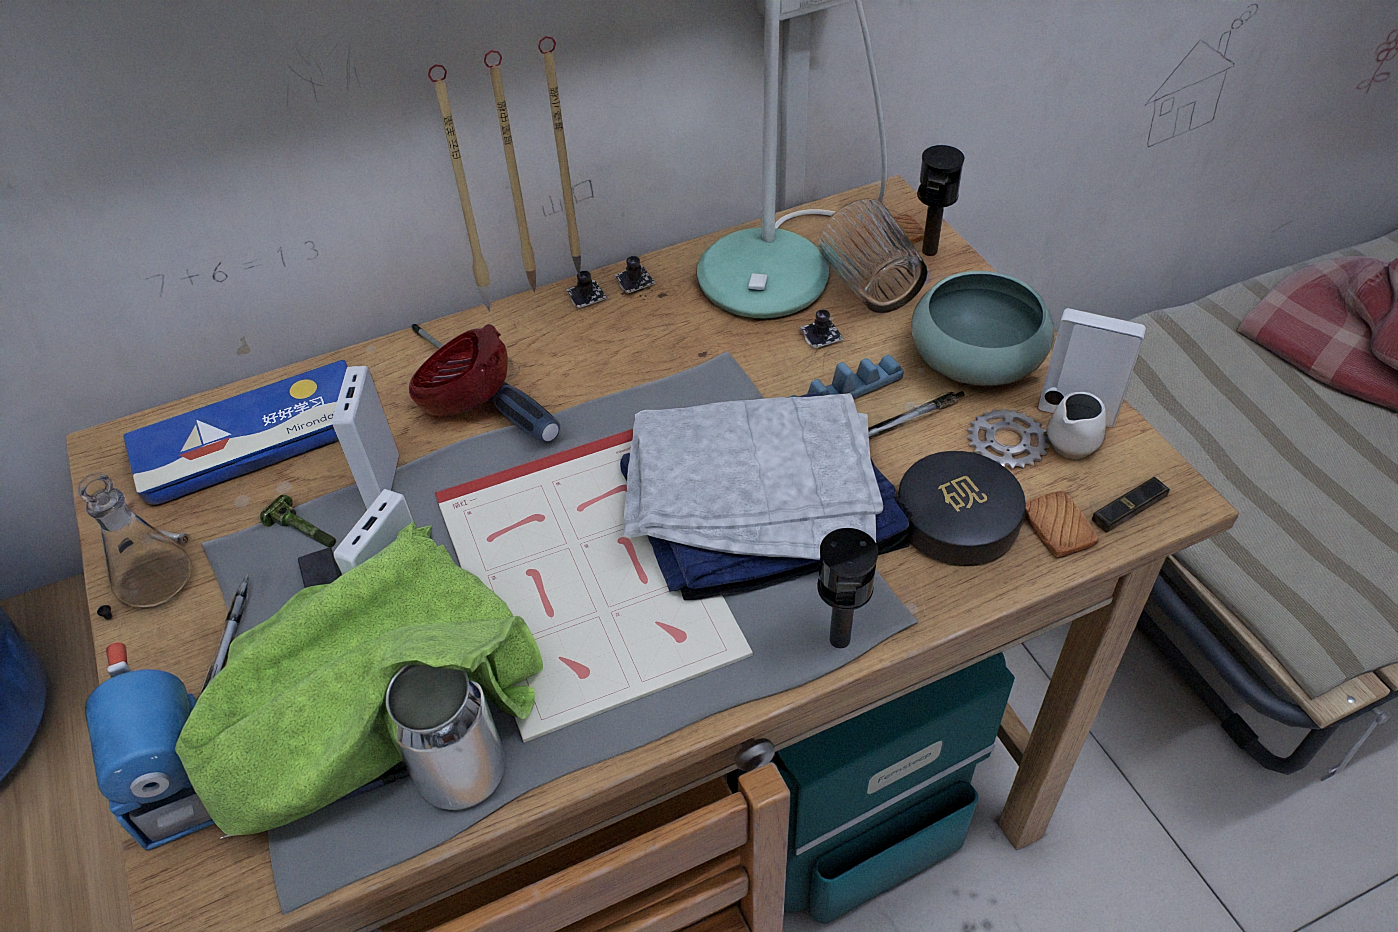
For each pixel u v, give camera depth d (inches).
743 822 36.12
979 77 51.24
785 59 45.88
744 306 45.55
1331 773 55.34
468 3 39.27
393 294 45.99
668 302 46.80
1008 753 62.62
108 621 37.48
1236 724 62.13
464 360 43.07
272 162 40.17
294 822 32.67
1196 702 64.24
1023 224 59.29
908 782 51.40
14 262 38.75
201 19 36.05
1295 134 63.82
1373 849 58.53
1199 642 53.86
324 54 38.39
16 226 37.97
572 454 41.17
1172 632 67.24
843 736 47.55
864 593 33.01
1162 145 59.68
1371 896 57.01
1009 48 50.82
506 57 41.18
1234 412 61.60
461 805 32.19
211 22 36.23
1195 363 63.82
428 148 42.31
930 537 37.29
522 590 37.39
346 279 44.61
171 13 35.57
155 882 31.76
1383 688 51.17
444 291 46.93
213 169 39.46
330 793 31.15
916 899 57.64
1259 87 59.80
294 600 34.81
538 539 38.73
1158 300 69.27
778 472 38.35
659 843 34.82
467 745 30.32
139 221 39.60
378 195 42.75
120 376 43.34
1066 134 56.09
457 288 47.10
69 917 38.42
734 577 36.47
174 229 40.32
